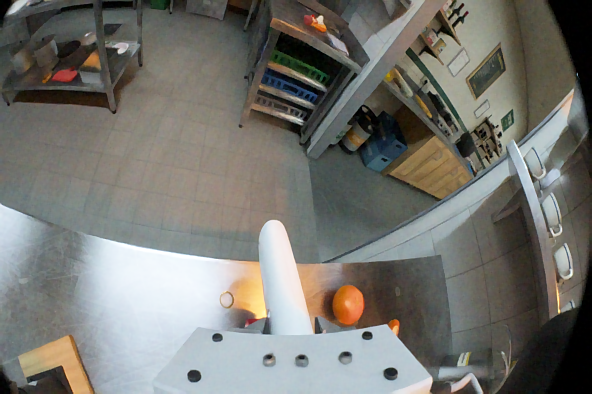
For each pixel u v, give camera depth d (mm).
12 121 541
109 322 179
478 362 282
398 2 815
